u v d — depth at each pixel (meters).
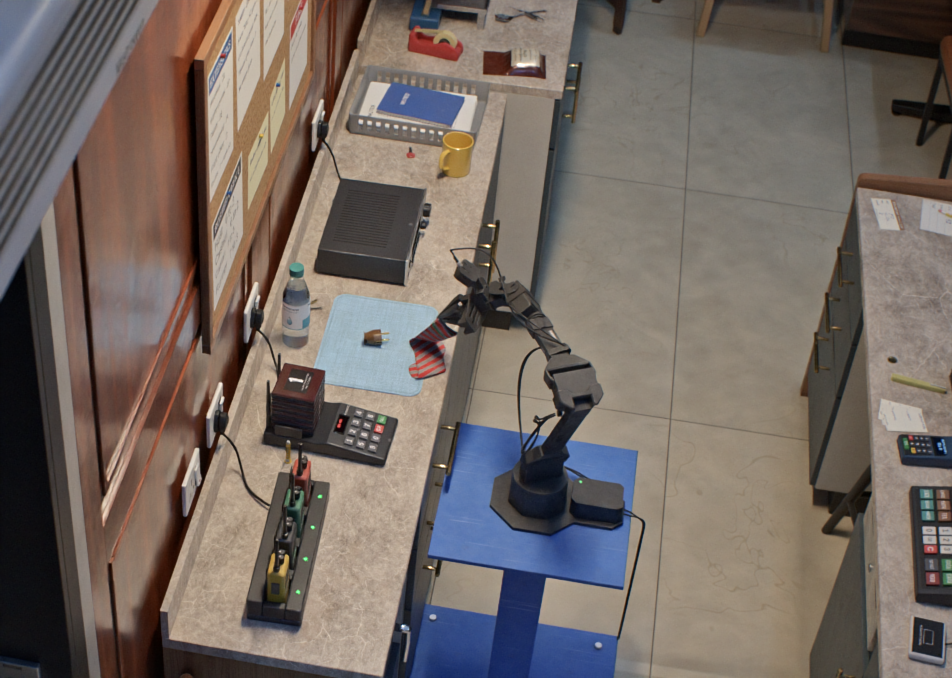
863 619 3.767
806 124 6.287
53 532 2.503
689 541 4.783
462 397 4.795
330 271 4.170
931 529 3.683
